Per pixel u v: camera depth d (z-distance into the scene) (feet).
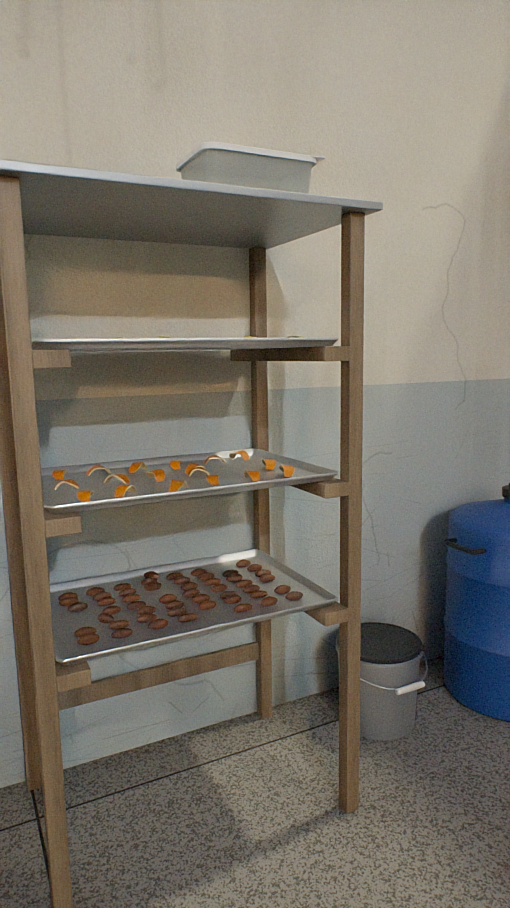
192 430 5.332
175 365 5.185
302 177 4.318
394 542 6.513
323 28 5.370
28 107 4.438
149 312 5.027
